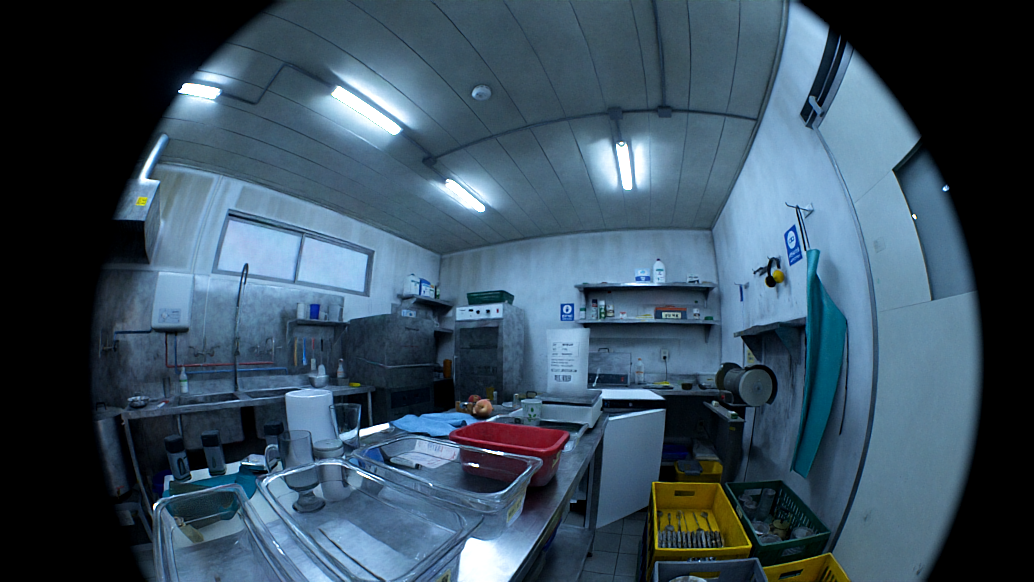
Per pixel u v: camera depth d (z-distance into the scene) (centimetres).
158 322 47.2
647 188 198.4
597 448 129.8
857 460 48.7
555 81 95.2
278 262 164.5
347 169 149.2
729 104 81.9
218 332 112.2
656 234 274.9
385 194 199.7
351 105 84.9
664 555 70.8
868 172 23.3
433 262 362.7
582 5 41.8
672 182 182.0
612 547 138.8
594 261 301.4
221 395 109.8
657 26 45.3
